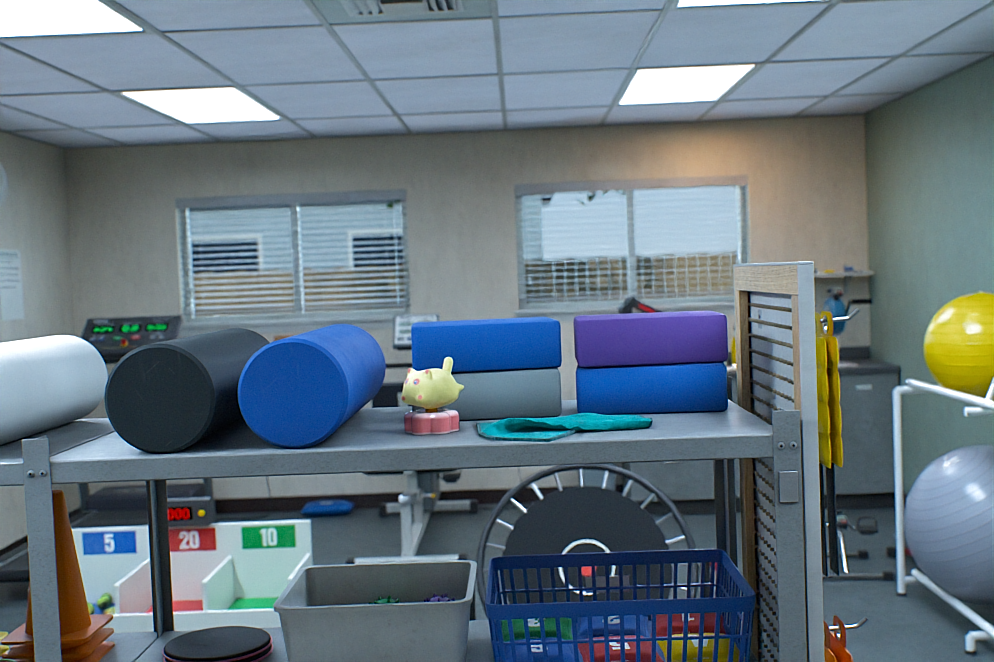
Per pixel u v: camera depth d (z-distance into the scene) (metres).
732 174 7.571
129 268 7.678
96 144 7.519
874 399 7.030
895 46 5.177
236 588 4.377
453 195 7.613
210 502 4.350
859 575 5.533
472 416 1.808
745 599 1.719
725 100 6.644
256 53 4.744
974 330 4.638
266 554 4.368
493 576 2.005
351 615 1.759
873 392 7.028
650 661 1.760
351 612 1.759
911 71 5.894
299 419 1.582
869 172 7.479
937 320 4.794
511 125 7.397
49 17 3.987
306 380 1.579
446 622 1.759
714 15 4.376
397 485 7.717
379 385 1.974
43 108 5.957
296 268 7.756
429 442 1.596
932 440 6.517
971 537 4.567
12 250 6.783
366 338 1.945
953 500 4.636
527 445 1.556
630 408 1.805
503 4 4.053
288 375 1.579
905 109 6.750
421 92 5.923
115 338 7.027
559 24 4.421
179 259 7.696
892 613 4.999
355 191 7.620
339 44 4.602
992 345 4.605
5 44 4.382
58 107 5.939
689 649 1.774
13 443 1.766
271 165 7.626
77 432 1.869
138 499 7.115
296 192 7.631
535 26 4.440
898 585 5.257
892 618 4.930
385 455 1.561
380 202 7.646
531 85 5.835
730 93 6.357
